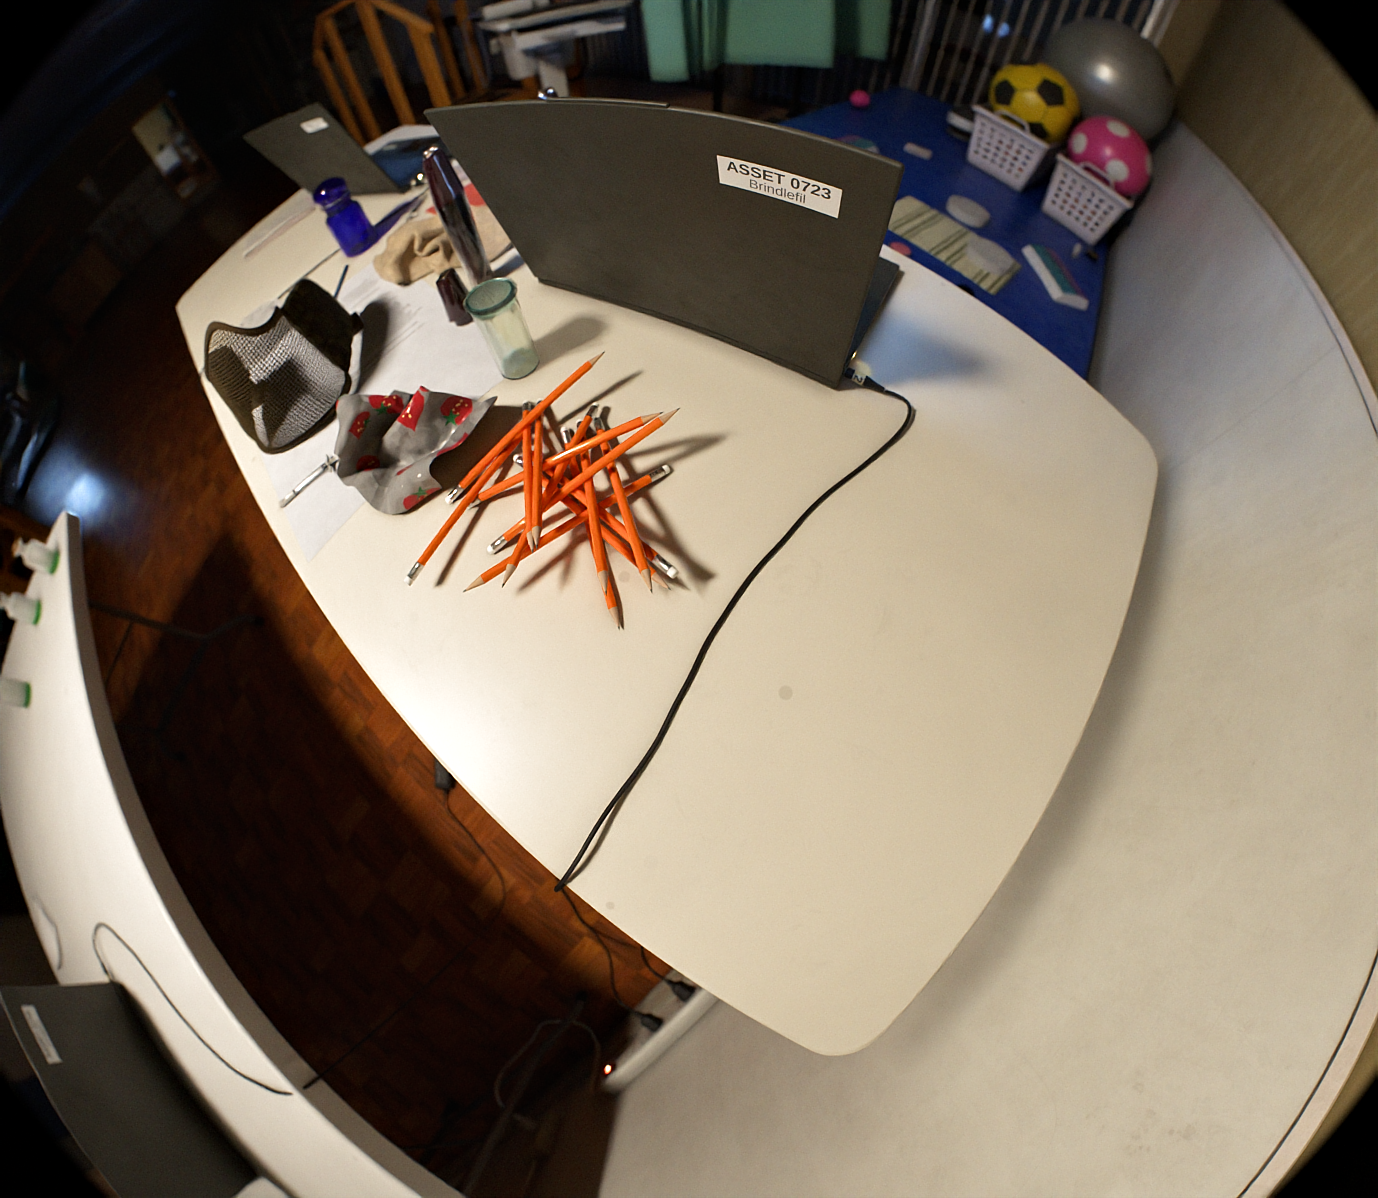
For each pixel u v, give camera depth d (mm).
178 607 1121
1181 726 235
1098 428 404
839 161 168
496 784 315
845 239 221
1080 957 194
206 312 528
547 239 352
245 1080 196
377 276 488
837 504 374
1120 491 381
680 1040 579
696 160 206
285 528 378
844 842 302
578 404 404
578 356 422
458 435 364
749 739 324
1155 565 363
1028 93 691
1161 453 426
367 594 357
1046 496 377
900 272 464
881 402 404
